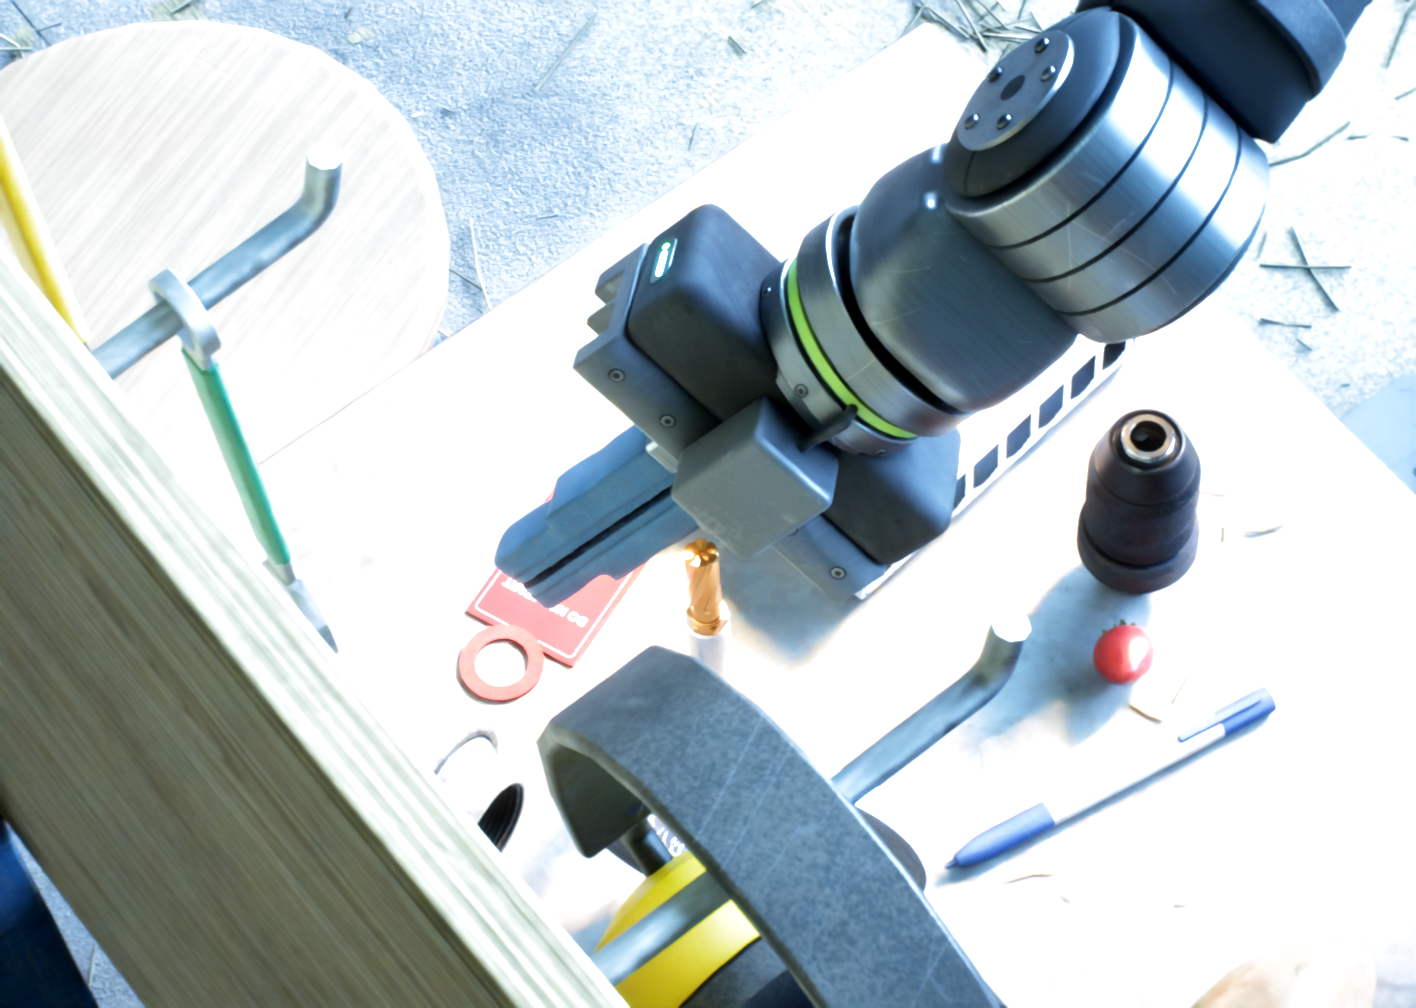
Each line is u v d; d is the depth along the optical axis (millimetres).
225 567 699
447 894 661
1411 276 2515
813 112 1560
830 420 1035
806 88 2632
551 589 1120
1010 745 1400
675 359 1041
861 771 726
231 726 728
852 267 1021
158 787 890
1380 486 1448
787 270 1049
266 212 1931
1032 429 1454
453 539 1462
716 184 1544
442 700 1361
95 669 860
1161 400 1475
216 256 1918
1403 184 2556
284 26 2692
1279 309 2510
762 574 1445
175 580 699
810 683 1419
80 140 1964
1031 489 1458
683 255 1042
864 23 2658
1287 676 1407
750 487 1038
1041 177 970
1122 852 1373
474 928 657
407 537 1464
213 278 798
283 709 683
